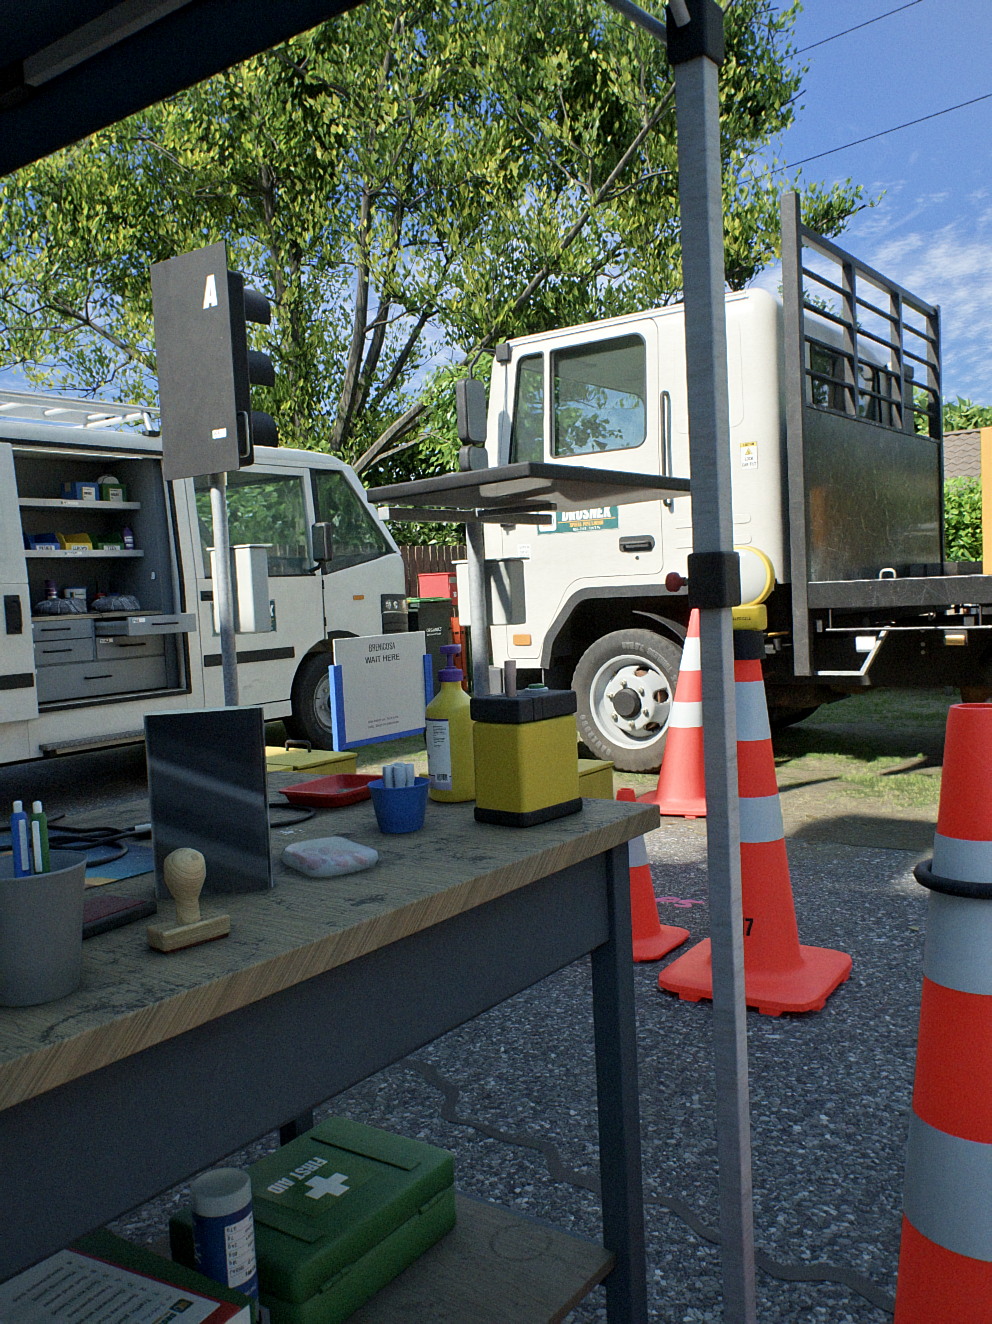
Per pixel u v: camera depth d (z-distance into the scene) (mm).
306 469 7081
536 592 6087
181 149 12572
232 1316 1066
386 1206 1340
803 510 5044
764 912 2714
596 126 11885
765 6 11883
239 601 3875
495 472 2710
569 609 5959
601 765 3512
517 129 13801
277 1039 918
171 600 6326
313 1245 1260
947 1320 1066
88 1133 776
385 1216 1337
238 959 859
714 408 1343
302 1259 1235
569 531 5926
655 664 5791
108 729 5852
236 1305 1077
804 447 5037
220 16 1886
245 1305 1083
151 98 2008
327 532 6935
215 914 918
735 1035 1401
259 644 6695
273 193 14328
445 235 13211
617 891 1349
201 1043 855
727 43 12576
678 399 5498
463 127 11675
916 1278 1099
